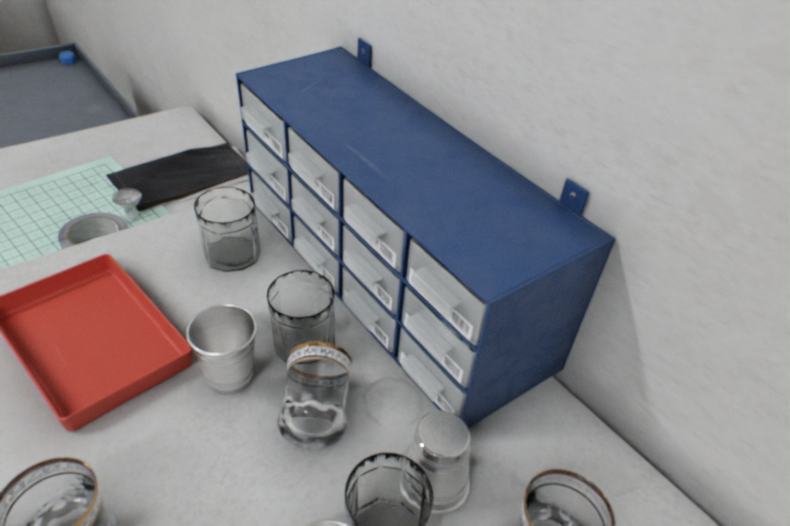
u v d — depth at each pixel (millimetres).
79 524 554
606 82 606
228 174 1362
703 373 643
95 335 811
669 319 649
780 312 558
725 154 542
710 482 692
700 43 527
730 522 693
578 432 745
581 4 599
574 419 757
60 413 728
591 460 720
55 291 857
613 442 738
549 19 633
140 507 659
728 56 514
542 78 664
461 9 724
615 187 640
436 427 635
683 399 676
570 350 782
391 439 724
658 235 622
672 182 589
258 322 841
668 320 651
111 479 680
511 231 662
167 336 812
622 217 647
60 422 702
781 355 572
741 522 682
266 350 808
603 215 665
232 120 1439
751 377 603
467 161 751
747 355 598
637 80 580
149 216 1260
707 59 527
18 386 757
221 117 1490
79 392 750
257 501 667
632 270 662
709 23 517
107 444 708
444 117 816
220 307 741
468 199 698
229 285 887
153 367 779
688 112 554
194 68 1510
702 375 645
